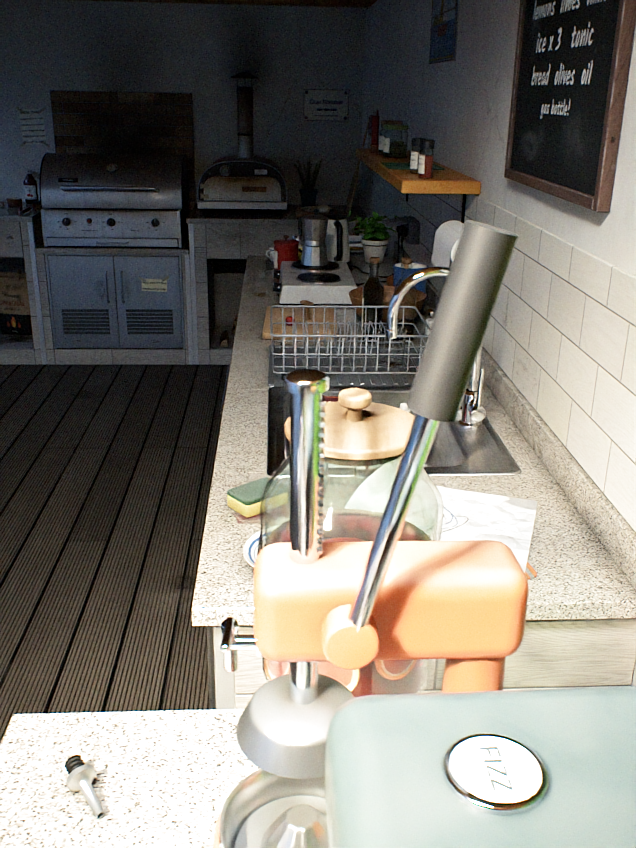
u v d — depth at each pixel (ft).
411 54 11.474
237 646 2.648
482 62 7.578
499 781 1.102
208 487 12.021
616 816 1.066
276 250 11.234
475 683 1.808
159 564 10.051
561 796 1.095
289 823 1.978
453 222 7.405
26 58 17.119
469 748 1.156
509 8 6.705
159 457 12.964
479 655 1.747
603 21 4.649
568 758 1.158
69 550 10.325
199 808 2.789
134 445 13.384
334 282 9.810
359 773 1.137
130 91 17.381
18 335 17.952
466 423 6.265
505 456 5.772
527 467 5.635
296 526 1.690
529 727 1.213
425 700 1.265
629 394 4.394
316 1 16.392
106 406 15.008
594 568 4.444
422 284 9.399
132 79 17.373
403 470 1.494
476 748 1.156
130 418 14.486
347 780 1.141
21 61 17.134
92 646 8.554
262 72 17.465
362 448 2.234
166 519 11.104
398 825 1.047
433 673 4.328
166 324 17.057
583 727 1.215
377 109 15.255
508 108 6.745
